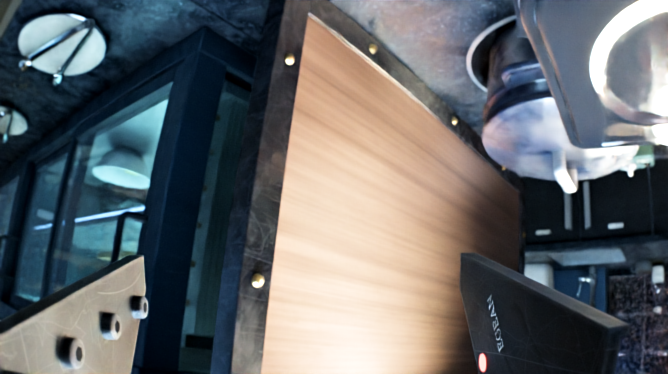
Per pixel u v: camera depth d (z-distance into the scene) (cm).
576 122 26.6
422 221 70.4
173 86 65.7
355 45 60.7
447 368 73.0
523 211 109.4
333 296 53.1
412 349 65.1
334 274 53.6
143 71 74.7
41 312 6.8
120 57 73.8
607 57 19.7
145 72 73.9
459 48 64.4
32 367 6.3
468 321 12.5
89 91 86.7
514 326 9.5
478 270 11.9
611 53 19.4
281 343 46.2
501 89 54.6
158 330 54.3
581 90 23.0
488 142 61.9
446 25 59.7
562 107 25.6
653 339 202.7
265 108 47.2
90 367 8.6
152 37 67.8
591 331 6.6
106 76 80.4
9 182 139.3
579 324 6.9
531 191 210.5
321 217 52.9
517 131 55.6
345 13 59.9
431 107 75.7
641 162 84.7
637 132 26.2
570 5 16.9
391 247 63.2
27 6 58.2
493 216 93.9
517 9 41.6
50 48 64.7
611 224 181.5
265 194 46.1
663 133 25.5
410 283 66.1
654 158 88.7
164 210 57.1
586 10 16.9
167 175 58.4
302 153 51.5
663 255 187.8
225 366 40.8
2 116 92.9
